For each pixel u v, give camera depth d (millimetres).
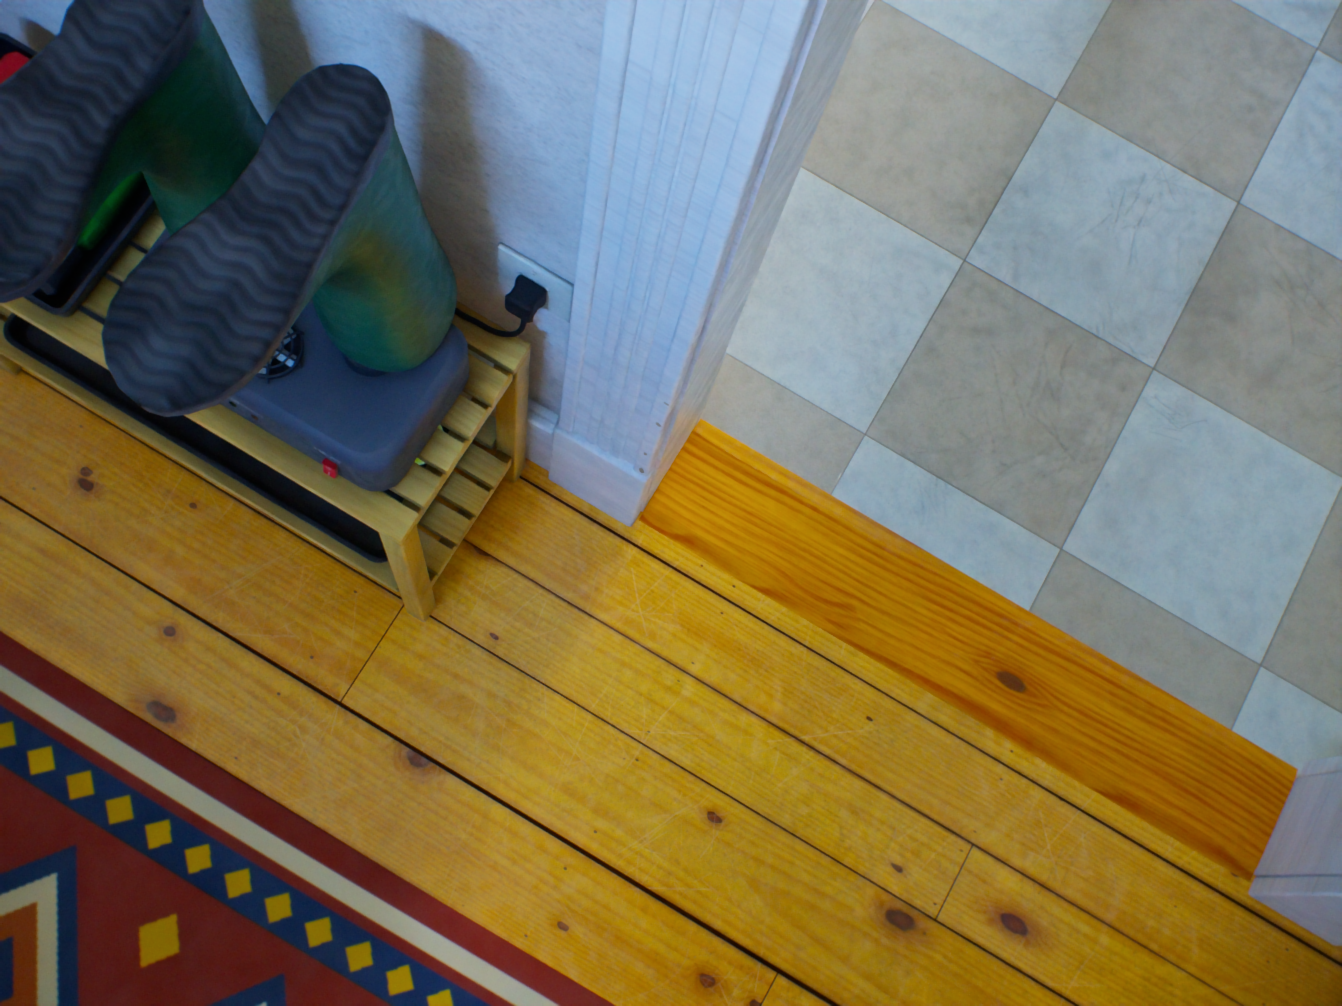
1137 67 2132
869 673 1858
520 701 1806
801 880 1782
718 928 1758
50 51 980
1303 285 2064
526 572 1849
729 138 948
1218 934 1814
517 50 1028
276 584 1815
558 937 1737
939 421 1957
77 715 1746
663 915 1755
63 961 1674
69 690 1753
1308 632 1929
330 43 1177
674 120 958
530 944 1732
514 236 1320
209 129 1086
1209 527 1954
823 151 2047
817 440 1933
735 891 1771
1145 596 1920
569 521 1872
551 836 1767
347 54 1178
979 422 1962
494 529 1860
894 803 1817
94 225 1407
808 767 1819
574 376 1495
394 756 1774
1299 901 1732
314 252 962
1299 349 2037
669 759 1805
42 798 1718
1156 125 2110
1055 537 1930
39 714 1743
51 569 1793
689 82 909
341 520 1708
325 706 1782
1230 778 1862
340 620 1811
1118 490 1956
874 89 2081
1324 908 1702
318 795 1753
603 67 942
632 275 1216
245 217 962
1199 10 2169
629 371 1416
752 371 1950
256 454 1406
